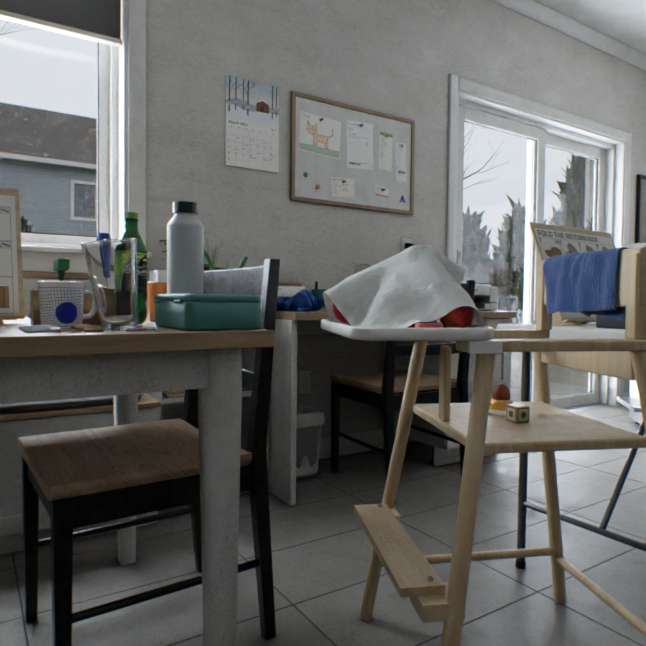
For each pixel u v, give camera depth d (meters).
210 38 2.420
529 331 1.332
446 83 3.195
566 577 1.611
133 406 1.652
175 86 2.345
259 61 2.551
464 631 1.343
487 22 3.362
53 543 1.016
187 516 2.044
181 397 2.095
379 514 1.265
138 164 2.260
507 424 1.110
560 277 1.233
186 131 2.378
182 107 2.365
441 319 1.019
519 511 1.661
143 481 1.109
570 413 1.226
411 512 2.105
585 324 1.709
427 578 0.966
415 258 1.085
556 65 3.743
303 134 2.684
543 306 1.325
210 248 2.458
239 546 1.799
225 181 2.484
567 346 0.968
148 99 2.286
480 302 2.682
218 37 2.439
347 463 2.735
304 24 2.672
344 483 2.435
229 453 1.018
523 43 3.550
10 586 1.526
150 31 2.279
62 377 0.867
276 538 1.863
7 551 1.726
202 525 1.045
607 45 4.016
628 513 2.109
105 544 1.800
